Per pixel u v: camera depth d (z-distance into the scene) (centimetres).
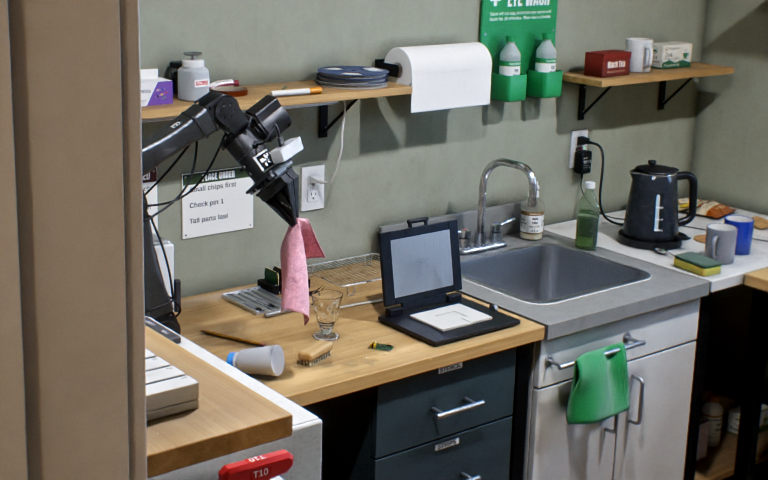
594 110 366.6
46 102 64.6
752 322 320.1
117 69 66.8
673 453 317.9
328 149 307.0
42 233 66.0
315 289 295.1
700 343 317.0
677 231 339.8
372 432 251.7
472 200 342.3
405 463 257.6
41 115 64.6
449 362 256.1
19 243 65.3
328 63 301.6
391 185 322.5
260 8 286.2
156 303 223.8
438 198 334.0
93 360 69.5
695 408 321.6
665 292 299.3
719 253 323.3
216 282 294.1
